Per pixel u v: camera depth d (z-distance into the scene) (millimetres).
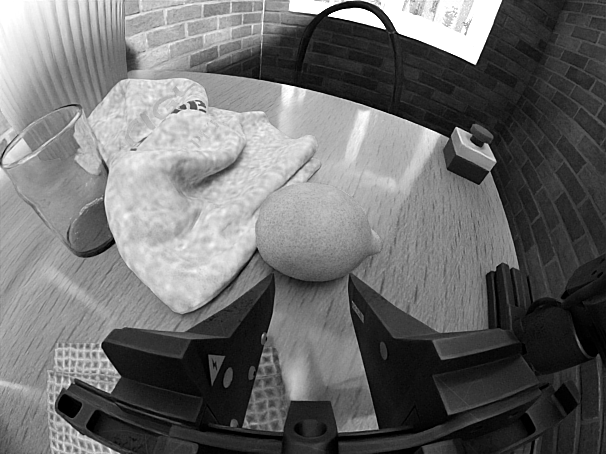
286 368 156
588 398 236
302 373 155
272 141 306
